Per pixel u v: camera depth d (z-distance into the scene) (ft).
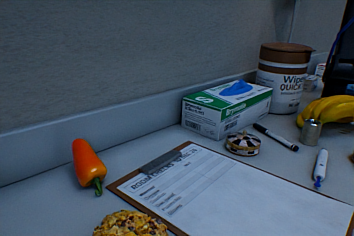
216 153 1.841
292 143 1.958
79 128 1.678
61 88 1.596
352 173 1.705
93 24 1.615
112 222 1.074
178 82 2.265
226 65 2.664
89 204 1.369
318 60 4.128
